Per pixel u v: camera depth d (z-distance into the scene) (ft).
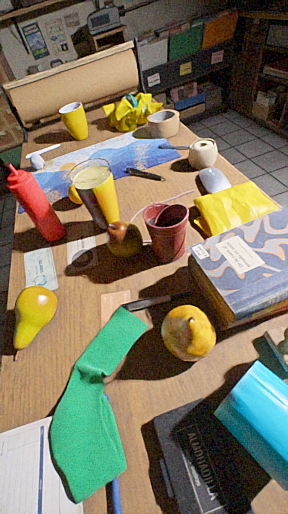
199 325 0.943
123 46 3.000
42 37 7.484
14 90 2.993
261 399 0.752
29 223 2.077
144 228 1.735
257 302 0.953
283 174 6.415
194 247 1.196
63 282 1.575
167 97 9.096
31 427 1.022
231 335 1.145
